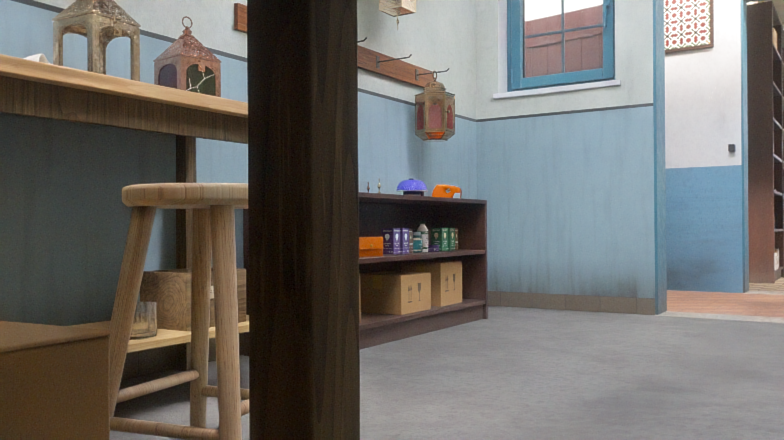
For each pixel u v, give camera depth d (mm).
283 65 515
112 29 1991
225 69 2738
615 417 1850
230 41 2761
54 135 2158
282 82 515
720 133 5242
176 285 2038
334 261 524
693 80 5340
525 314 4005
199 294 1307
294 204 509
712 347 2895
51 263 2147
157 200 1075
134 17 2399
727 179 5215
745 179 5219
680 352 2786
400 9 3275
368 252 3046
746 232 5239
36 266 2108
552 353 2779
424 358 2691
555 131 4235
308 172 503
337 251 527
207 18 2666
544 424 1789
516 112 4365
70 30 1950
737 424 1781
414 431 1734
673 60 5414
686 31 5358
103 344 514
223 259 1074
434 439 1668
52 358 479
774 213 6503
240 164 2799
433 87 3754
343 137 534
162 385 1244
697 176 5322
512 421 1818
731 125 5203
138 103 1828
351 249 542
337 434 525
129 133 2378
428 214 3934
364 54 3461
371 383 2268
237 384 1051
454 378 2334
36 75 1562
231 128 2095
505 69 4517
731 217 5201
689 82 5354
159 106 1882
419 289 3313
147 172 2436
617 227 4043
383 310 3234
